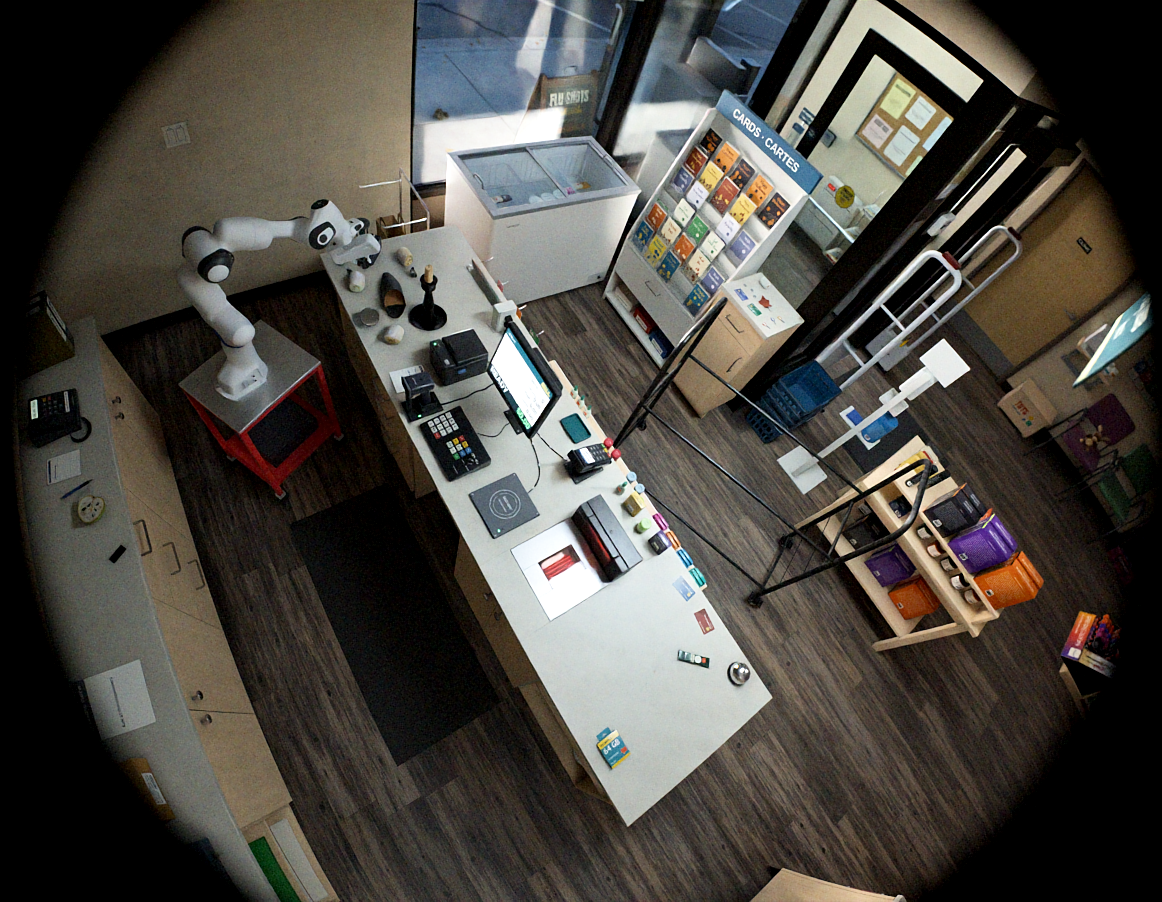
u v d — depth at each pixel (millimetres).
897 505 2584
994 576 2235
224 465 2542
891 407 2729
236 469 2551
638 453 3282
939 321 3868
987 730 2939
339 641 2302
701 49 3097
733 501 3296
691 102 3092
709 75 3136
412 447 2243
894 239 2318
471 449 1920
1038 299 4378
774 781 2491
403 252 2289
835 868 2322
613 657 1726
